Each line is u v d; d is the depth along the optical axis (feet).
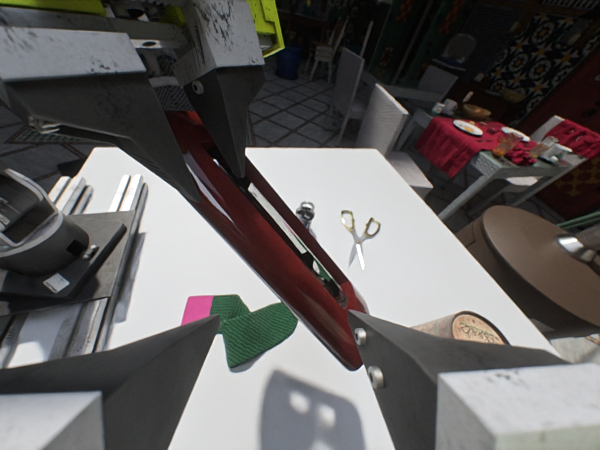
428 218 2.060
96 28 0.221
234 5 0.318
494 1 8.814
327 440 0.892
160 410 0.166
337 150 2.646
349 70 6.354
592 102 6.675
